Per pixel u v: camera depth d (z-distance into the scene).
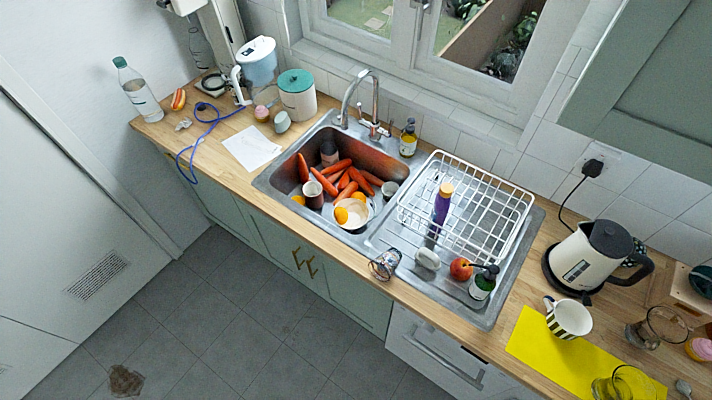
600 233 0.952
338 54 1.491
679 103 0.592
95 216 1.587
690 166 0.642
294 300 1.998
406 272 1.122
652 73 0.585
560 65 0.944
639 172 1.021
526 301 1.073
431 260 1.083
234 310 1.966
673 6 0.509
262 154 1.403
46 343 1.686
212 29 1.483
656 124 0.633
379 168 1.488
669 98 0.595
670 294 0.972
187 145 1.430
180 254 2.141
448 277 1.120
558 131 1.078
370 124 1.387
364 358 1.827
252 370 1.795
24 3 1.072
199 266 2.113
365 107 1.511
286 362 1.816
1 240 1.322
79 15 1.197
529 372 0.963
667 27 0.528
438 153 1.408
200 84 1.618
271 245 1.744
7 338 1.518
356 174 1.494
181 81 1.623
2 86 1.106
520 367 0.970
